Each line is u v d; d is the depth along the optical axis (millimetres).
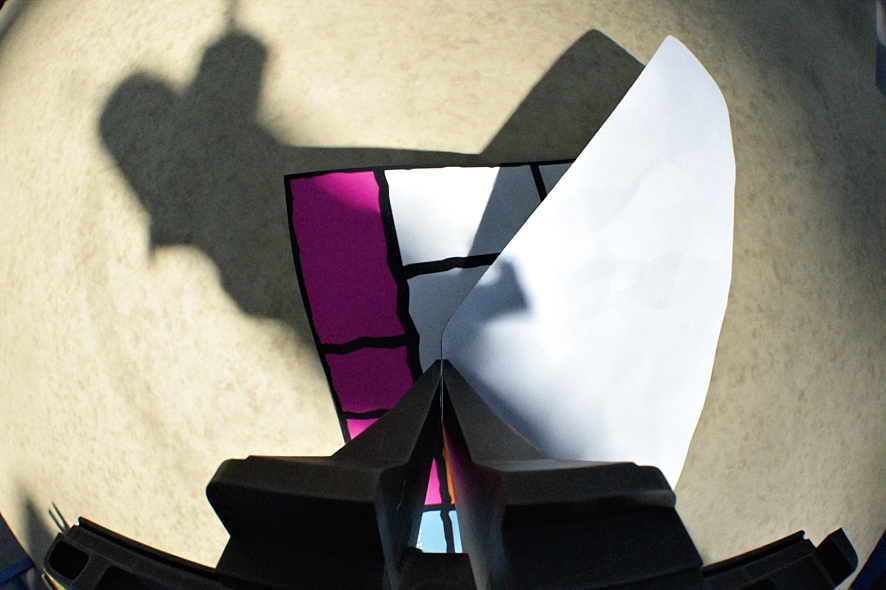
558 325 124
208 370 163
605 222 122
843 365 145
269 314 163
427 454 92
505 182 147
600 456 120
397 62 165
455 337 124
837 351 146
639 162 121
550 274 124
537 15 163
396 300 126
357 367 133
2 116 187
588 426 122
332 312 125
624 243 121
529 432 127
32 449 169
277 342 162
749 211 154
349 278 124
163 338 165
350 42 167
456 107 163
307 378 161
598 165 123
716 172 119
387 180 131
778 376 149
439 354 129
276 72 169
